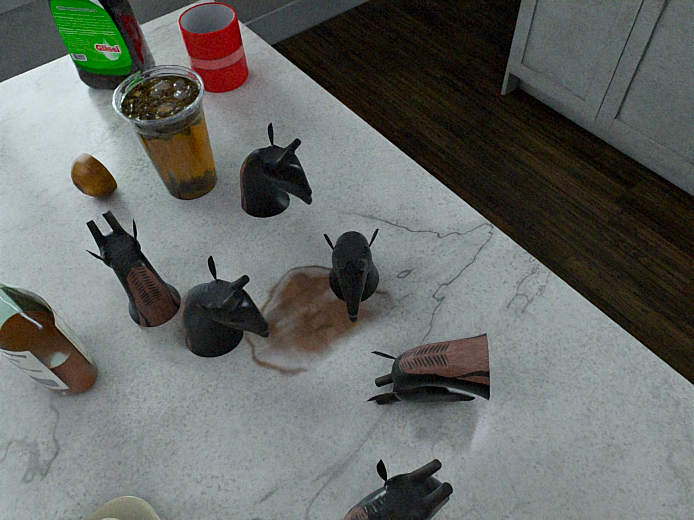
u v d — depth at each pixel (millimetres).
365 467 492
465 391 513
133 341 577
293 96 801
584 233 1775
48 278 630
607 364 538
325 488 483
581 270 1693
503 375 536
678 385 523
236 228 660
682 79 1596
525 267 609
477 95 2199
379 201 675
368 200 677
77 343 514
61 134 775
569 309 576
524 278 600
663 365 535
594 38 1752
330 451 501
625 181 1897
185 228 664
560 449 493
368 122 2135
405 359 476
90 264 639
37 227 676
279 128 761
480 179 1933
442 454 495
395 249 631
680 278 1661
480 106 2160
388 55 2382
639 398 517
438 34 2456
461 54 2362
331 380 542
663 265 1690
